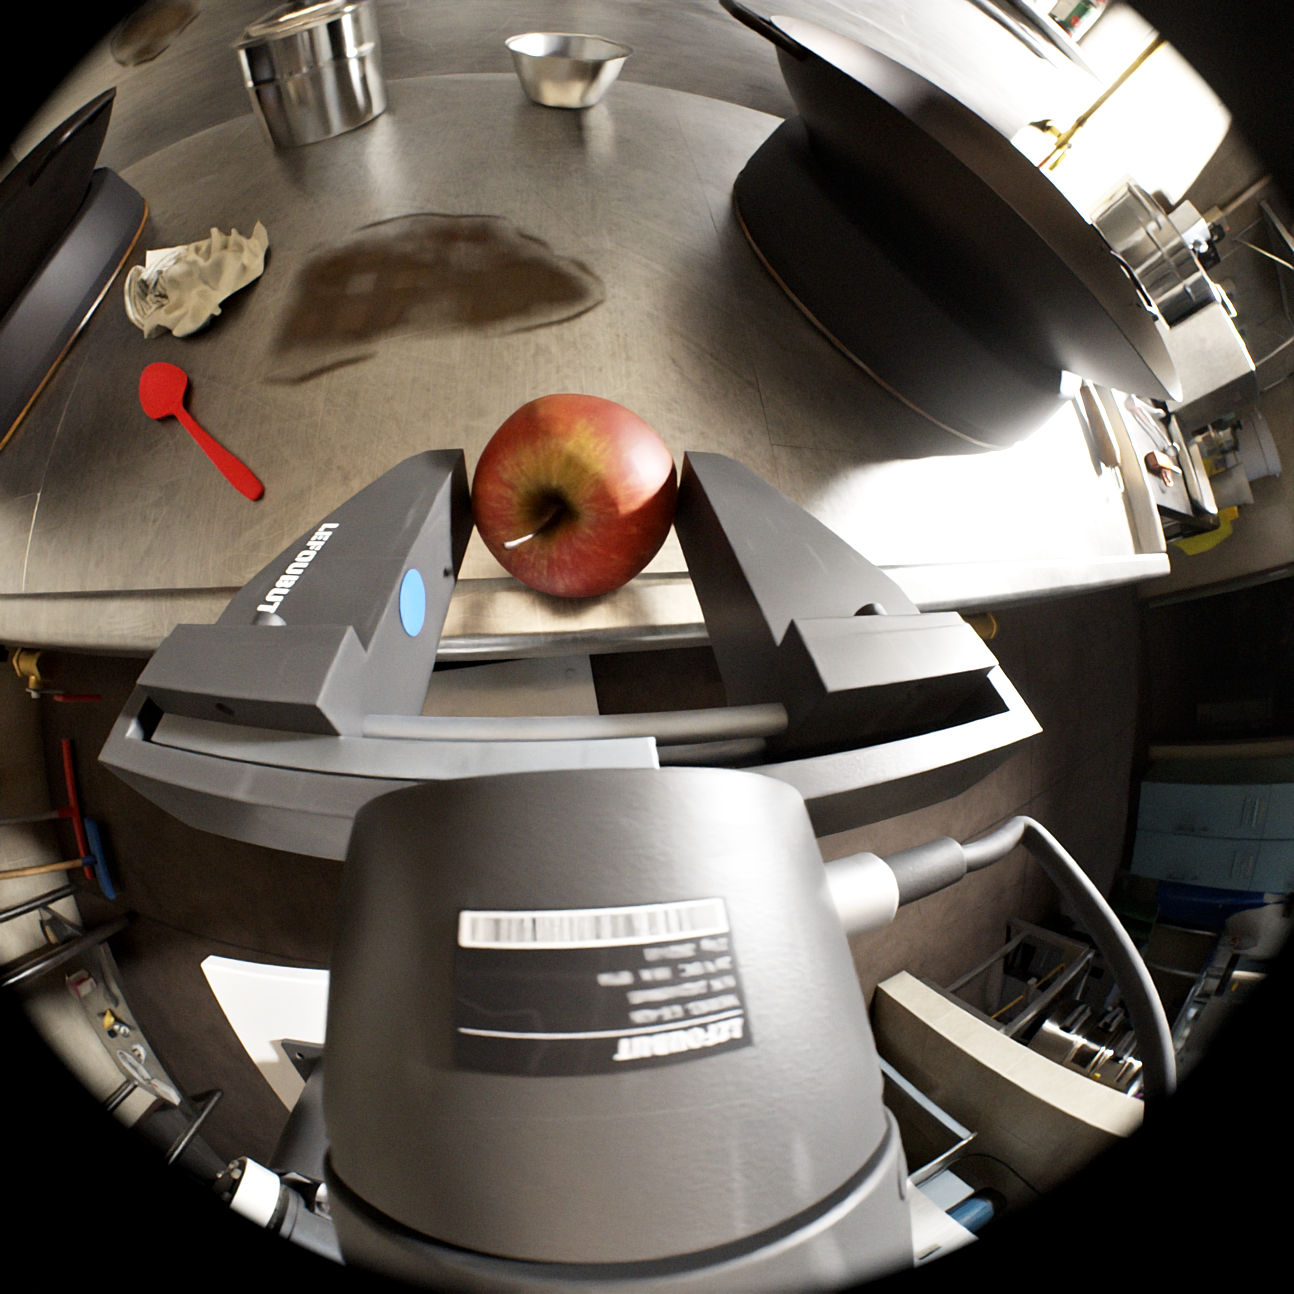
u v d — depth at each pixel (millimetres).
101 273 148
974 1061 466
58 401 142
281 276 199
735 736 58
